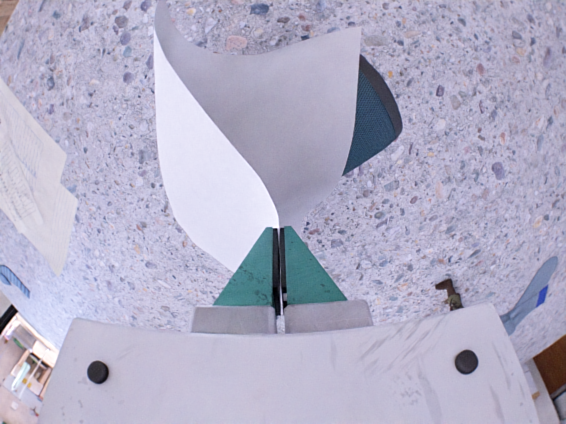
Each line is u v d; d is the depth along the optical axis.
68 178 0.275
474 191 0.241
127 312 0.399
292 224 0.259
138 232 0.305
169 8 0.179
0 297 1.310
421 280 0.306
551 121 0.183
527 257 0.277
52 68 0.203
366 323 0.069
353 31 0.141
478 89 0.189
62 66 0.203
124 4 0.174
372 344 0.051
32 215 0.314
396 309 0.335
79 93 0.220
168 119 0.137
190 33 0.192
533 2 0.120
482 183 0.235
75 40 0.189
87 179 0.273
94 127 0.240
